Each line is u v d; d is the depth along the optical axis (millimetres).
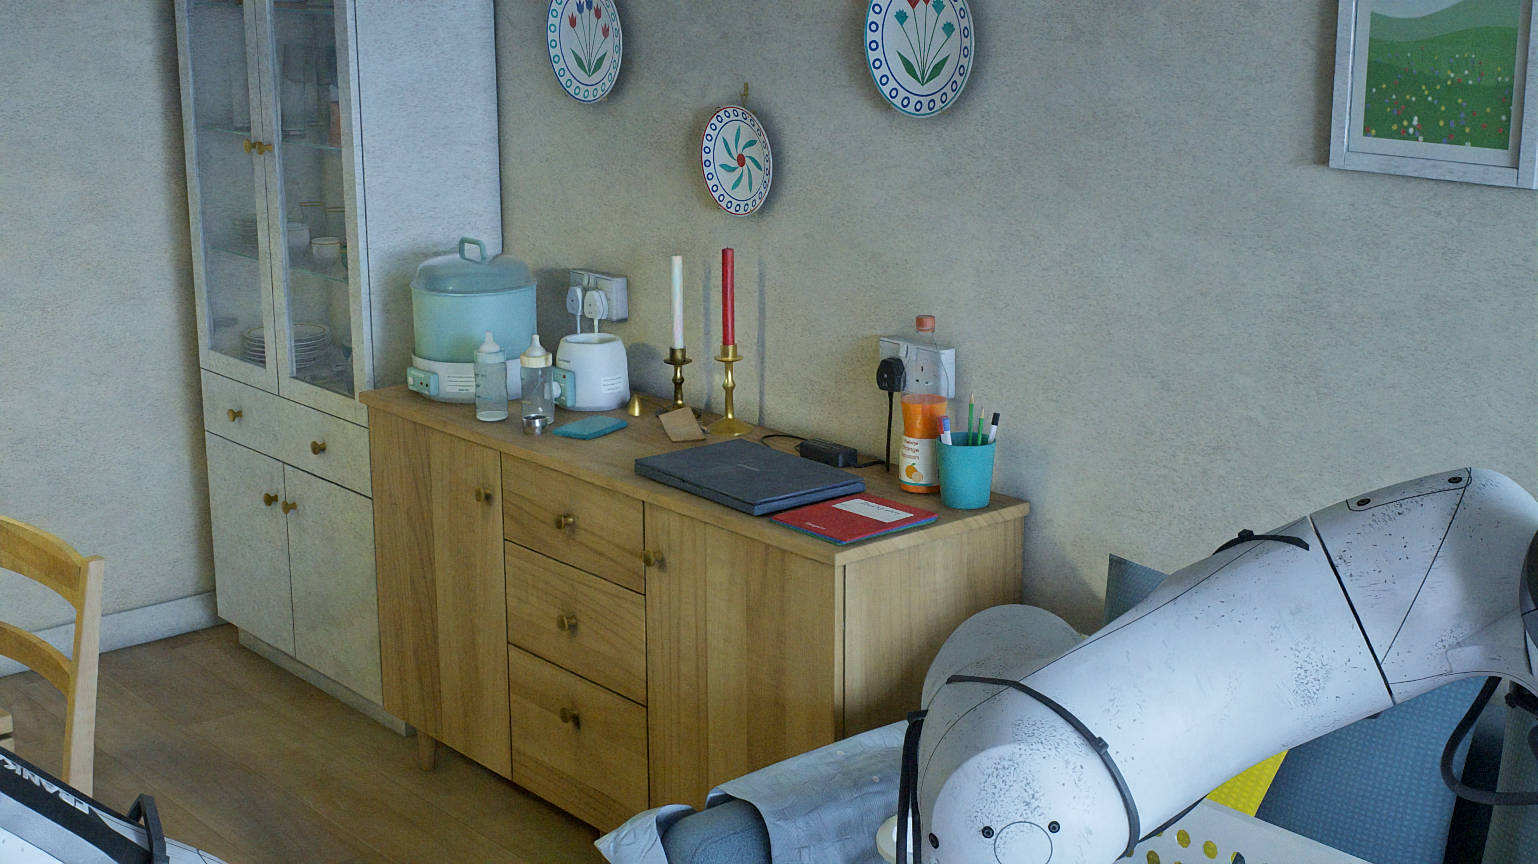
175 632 5100
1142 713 1065
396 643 4185
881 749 2843
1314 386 2894
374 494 4156
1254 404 2978
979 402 3400
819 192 3617
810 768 2777
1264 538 1110
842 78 3526
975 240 3348
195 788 4221
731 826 2652
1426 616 1058
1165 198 3040
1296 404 2922
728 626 3328
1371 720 2593
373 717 4573
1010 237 3288
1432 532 1065
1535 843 2417
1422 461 2781
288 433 4556
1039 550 3350
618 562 3536
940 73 3330
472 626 3944
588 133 4110
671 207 3944
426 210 4269
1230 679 1073
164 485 5023
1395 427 2805
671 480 3425
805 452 3598
